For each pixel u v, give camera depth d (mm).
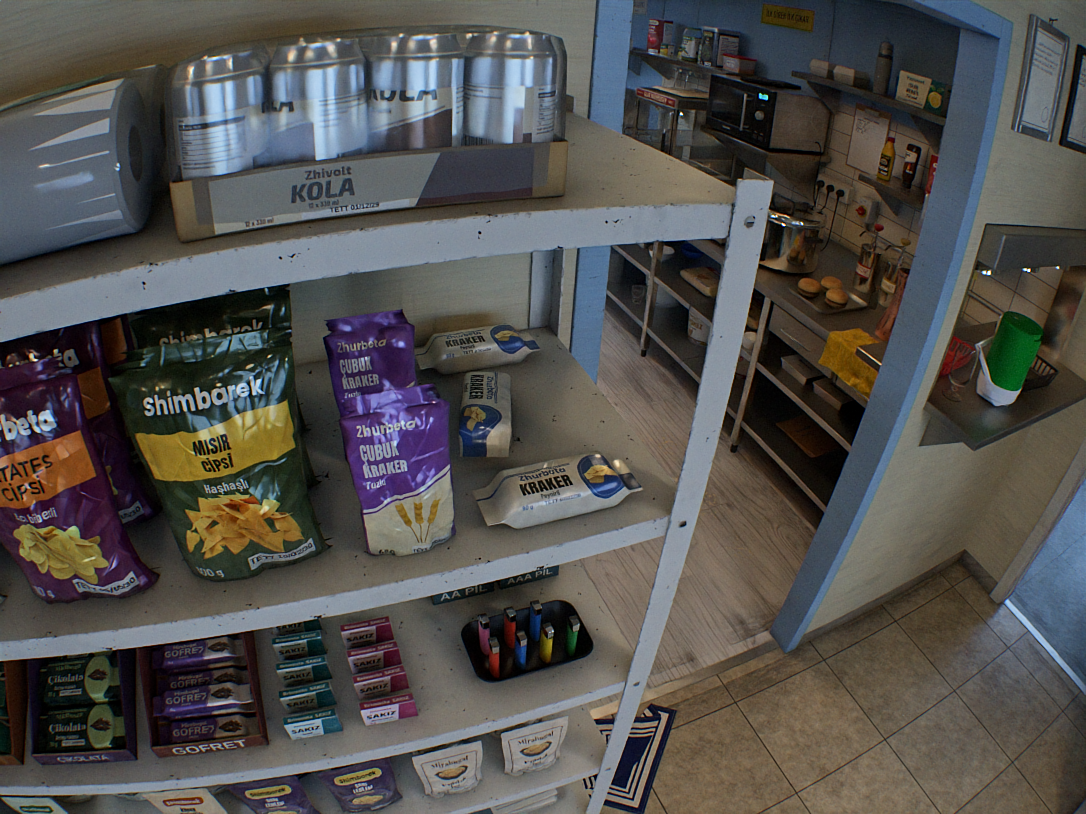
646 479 712
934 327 1399
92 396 502
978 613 2244
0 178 285
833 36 2598
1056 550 2526
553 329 976
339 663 838
